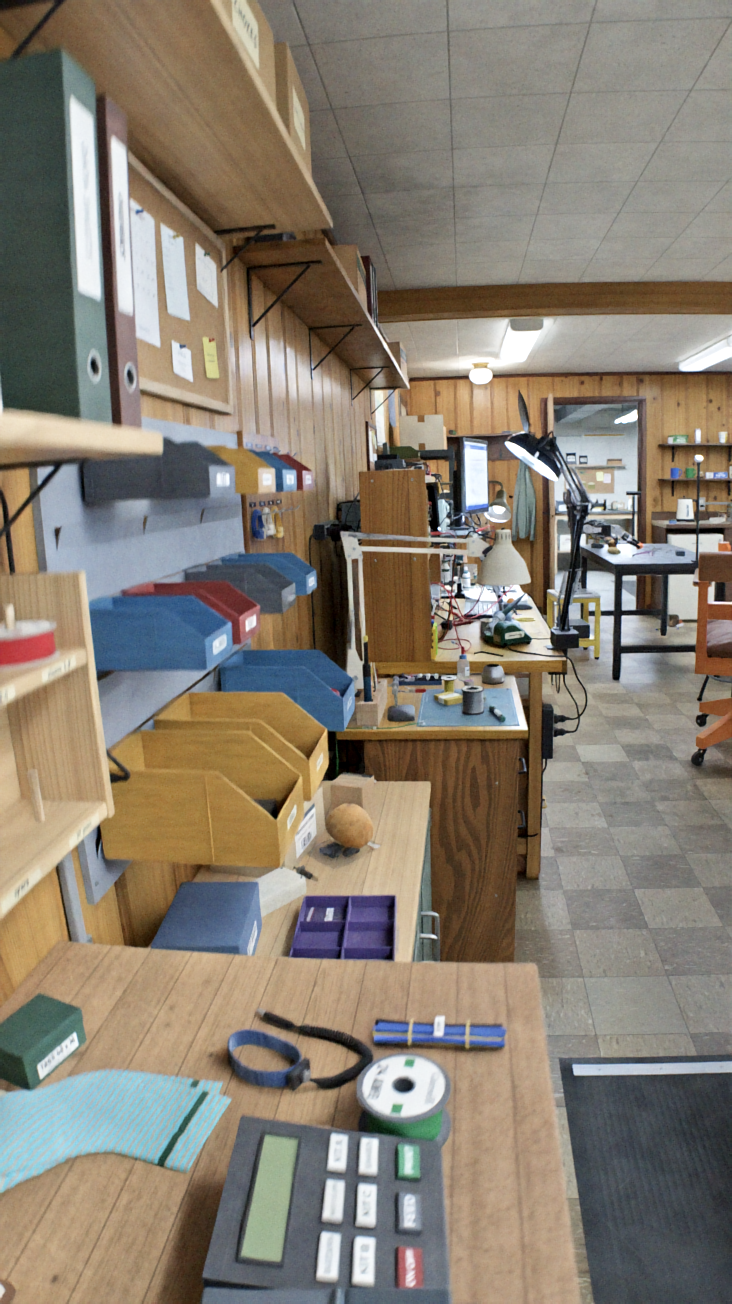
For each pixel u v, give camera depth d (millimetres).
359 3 1319
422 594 2280
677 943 2027
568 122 1843
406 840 1414
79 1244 464
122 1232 474
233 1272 393
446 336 4907
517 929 2160
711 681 4667
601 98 1707
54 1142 541
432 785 1782
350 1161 485
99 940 948
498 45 1477
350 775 1499
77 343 548
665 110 1757
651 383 6656
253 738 1030
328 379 2764
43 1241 466
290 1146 488
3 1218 482
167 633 862
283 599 1242
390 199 2408
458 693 2024
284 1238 418
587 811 2927
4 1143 522
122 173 610
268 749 1031
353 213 2532
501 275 3409
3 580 719
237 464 1093
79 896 903
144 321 1090
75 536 888
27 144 518
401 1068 577
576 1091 1519
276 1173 464
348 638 2057
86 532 913
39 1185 510
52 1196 501
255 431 1763
